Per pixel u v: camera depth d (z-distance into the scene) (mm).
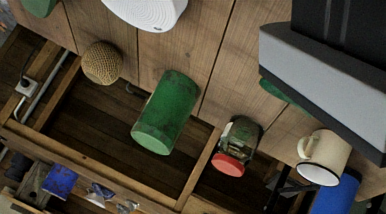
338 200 832
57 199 2392
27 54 2482
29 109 2411
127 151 2517
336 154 729
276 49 55
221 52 668
